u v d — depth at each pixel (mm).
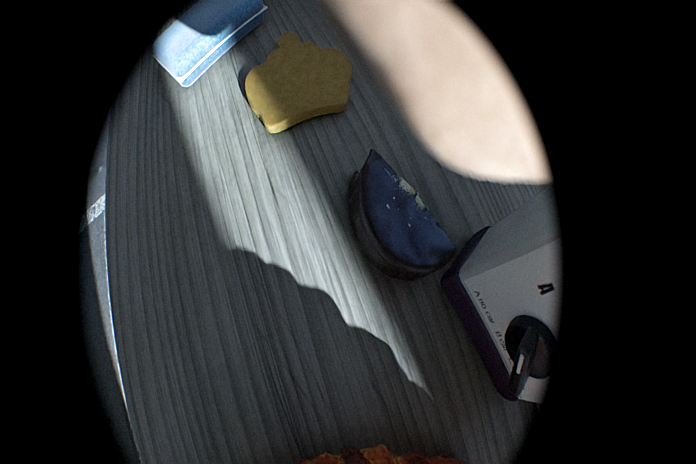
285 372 122
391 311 130
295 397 120
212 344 123
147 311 125
